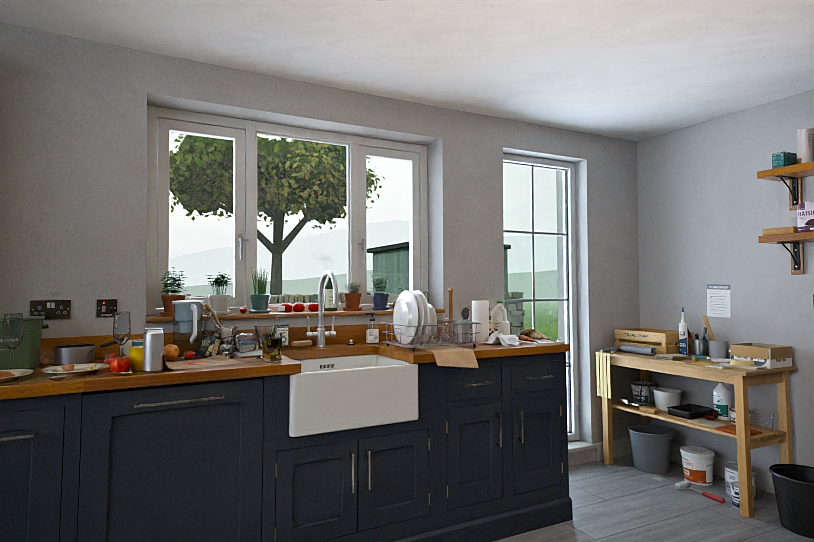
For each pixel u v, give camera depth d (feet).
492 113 10.955
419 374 7.919
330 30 7.432
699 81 9.422
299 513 7.046
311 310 9.459
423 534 7.827
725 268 11.236
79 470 5.935
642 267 12.997
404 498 7.771
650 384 11.989
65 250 7.560
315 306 9.442
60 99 7.599
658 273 12.611
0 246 7.232
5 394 5.566
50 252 7.480
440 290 10.541
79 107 7.699
